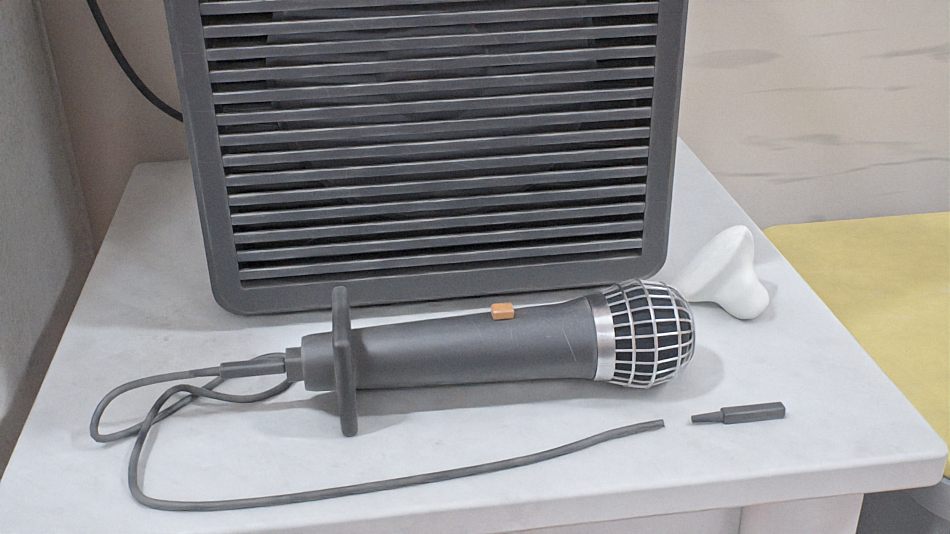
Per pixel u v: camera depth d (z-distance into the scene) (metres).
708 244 0.535
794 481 0.432
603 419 0.462
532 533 0.481
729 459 0.436
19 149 0.629
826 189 0.855
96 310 0.559
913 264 0.719
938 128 0.841
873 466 0.434
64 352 0.522
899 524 0.609
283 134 0.487
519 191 0.543
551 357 0.457
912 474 0.440
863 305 0.671
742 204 0.851
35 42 0.678
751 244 0.530
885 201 0.869
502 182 0.515
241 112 0.481
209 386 0.487
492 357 0.455
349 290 0.532
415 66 0.480
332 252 0.521
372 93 0.483
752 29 0.778
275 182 0.498
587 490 0.421
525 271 0.541
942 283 0.694
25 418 0.601
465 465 0.436
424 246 0.526
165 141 0.759
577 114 0.502
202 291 0.575
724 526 0.496
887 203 0.870
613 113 0.505
